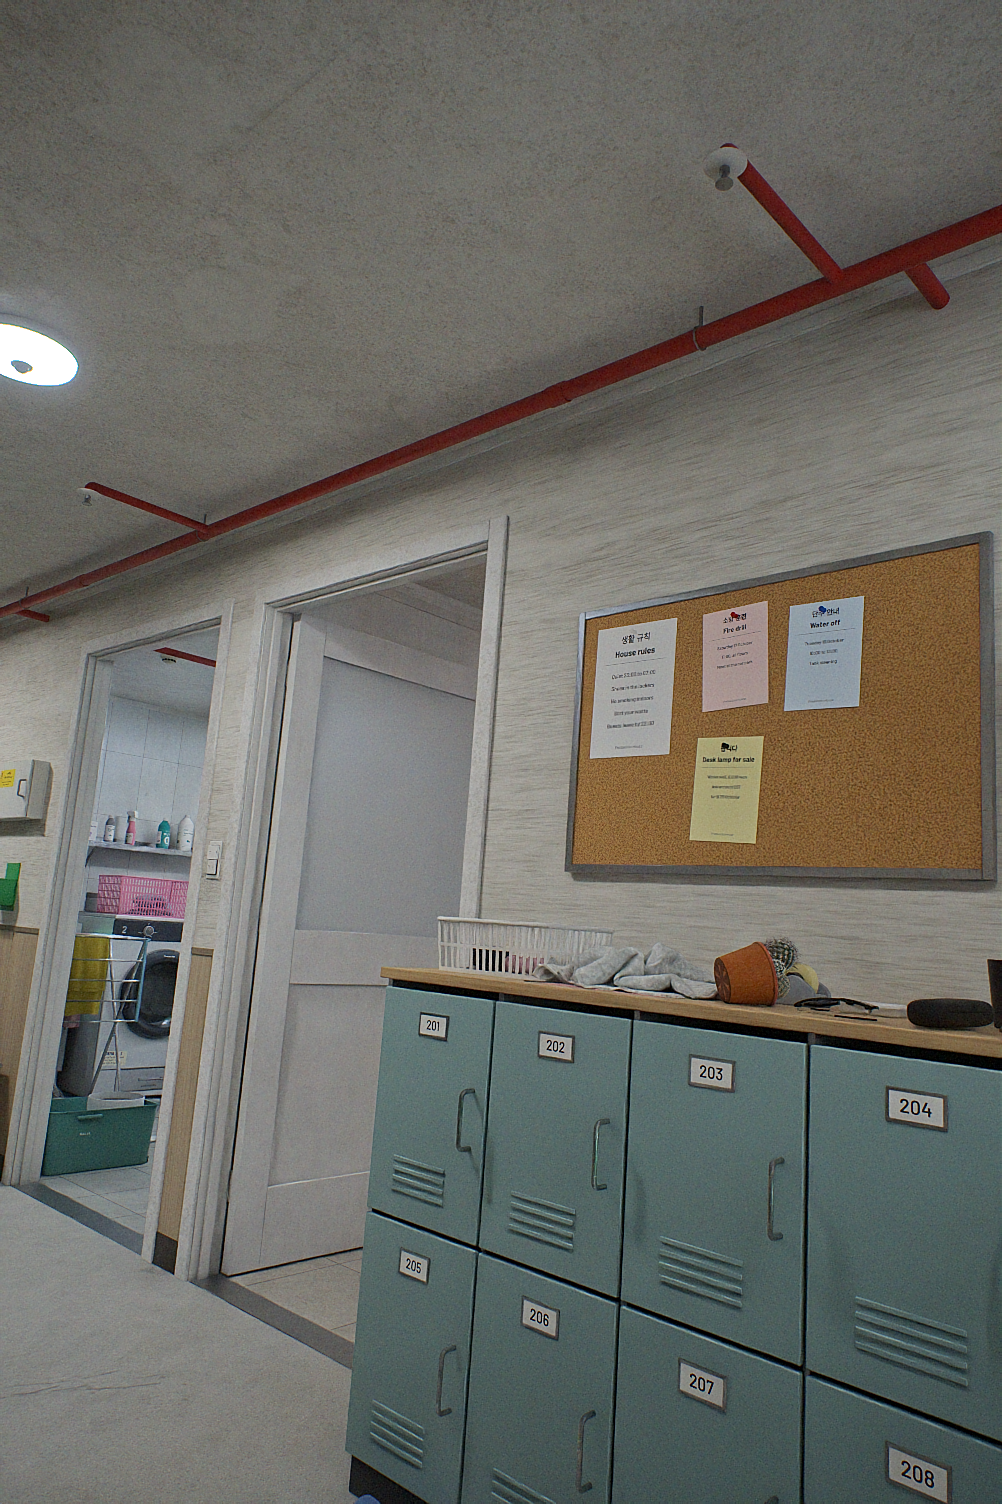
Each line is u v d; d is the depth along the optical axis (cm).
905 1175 133.9
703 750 208.1
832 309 206.8
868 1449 131.3
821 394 205.9
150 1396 226.8
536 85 158.7
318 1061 331.6
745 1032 191.5
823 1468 134.6
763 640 203.1
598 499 242.1
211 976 315.2
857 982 180.0
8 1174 383.3
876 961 178.3
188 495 324.9
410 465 292.0
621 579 232.9
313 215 191.5
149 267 210.7
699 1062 156.7
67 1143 404.8
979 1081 129.9
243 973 317.5
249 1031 316.4
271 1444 209.9
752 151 168.6
